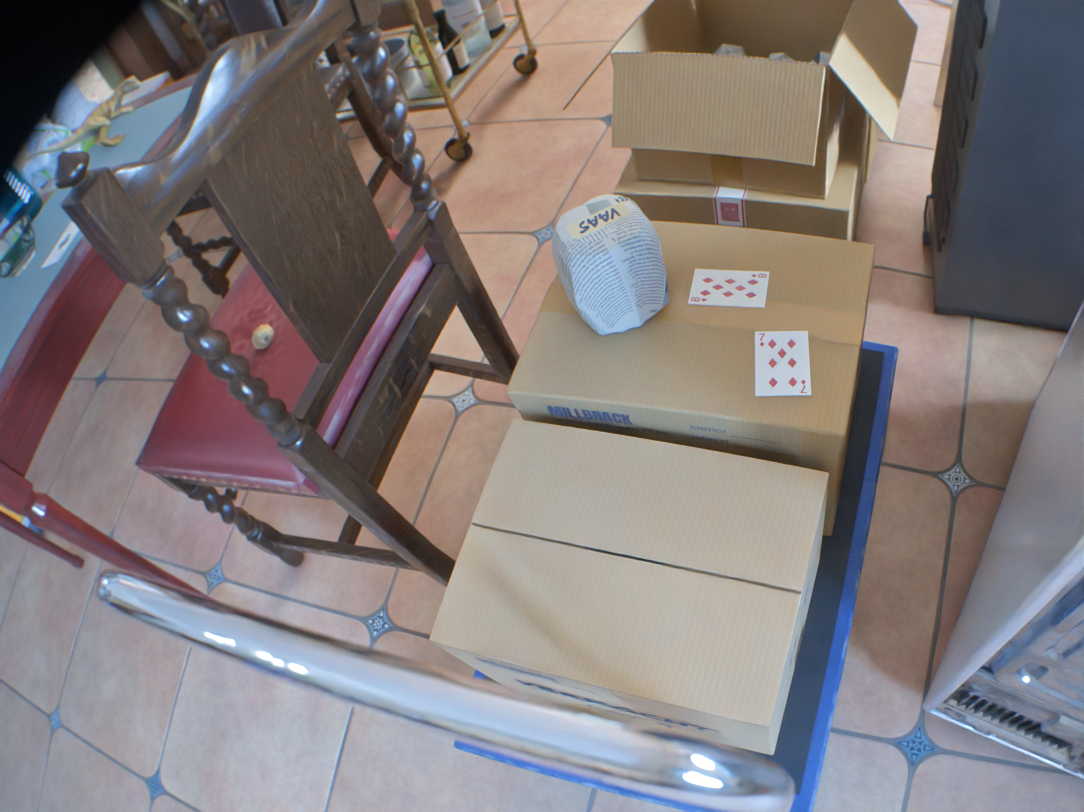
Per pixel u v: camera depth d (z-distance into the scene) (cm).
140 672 119.8
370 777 111.0
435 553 105.6
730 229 85.8
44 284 60.0
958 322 131.4
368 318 76.1
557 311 83.1
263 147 47.4
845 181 102.2
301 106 49.3
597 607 73.9
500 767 110.7
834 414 76.2
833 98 85.2
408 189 156.5
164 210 39.5
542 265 142.4
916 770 107.0
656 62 80.7
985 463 121.8
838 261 83.1
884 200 143.1
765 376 78.1
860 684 111.5
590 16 181.3
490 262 144.1
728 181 101.5
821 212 101.7
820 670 95.4
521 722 25.3
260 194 50.1
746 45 110.5
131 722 116.4
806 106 81.3
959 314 130.7
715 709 70.1
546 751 25.3
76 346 67.5
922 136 150.5
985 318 131.6
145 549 129.0
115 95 64.2
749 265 83.6
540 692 90.9
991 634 69.5
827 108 83.7
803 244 84.3
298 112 49.4
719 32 108.5
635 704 77.3
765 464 77.7
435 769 111.0
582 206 70.6
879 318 132.5
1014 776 105.5
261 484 80.4
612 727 25.6
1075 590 56.1
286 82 45.5
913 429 124.5
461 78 138.3
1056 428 79.1
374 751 112.4
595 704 87.1
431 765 111.2
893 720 109.5
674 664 71.7
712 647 72.0
